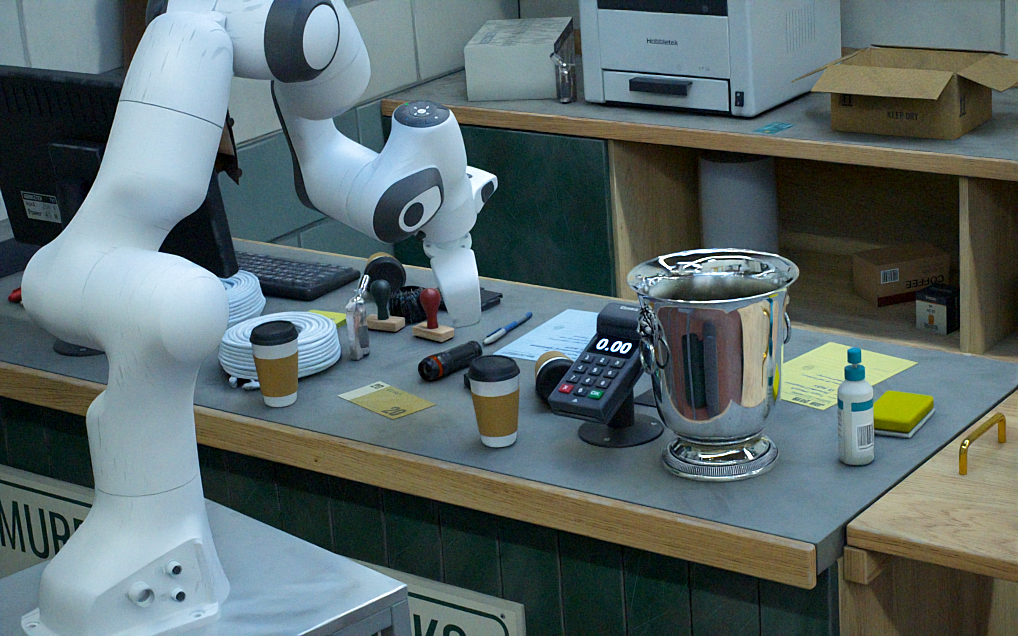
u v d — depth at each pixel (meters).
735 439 2.517
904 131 4.069
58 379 3.044
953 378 2.781
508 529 2.652
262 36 2.186
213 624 2.193
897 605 2.530
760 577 2.378
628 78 4.426
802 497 2.456
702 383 2.470
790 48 4.359
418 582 2.767
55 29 3.952
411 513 2.749
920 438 2.597
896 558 2.439
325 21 2.200
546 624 2.661
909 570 2.545
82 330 2.131
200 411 2.877
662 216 4.595
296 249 3.580
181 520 2.191
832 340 2.954
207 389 2.953
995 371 2.794
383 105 4.727
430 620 2.774
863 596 2.450
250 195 4.438
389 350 3.052
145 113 2.121
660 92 4.356
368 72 2.403
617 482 2.537
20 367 3.101
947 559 2.309
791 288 4.555
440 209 2.627
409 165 2.550
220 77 2.150
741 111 4.285
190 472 2.195
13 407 3.201
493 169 4.589
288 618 2.193
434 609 2.764
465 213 2.651
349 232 4.712
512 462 2.620
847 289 4.521
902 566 2.527
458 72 4.935
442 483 2.636
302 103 2.385
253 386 2.927
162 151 2.117
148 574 2.170
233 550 2.364
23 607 2.265
